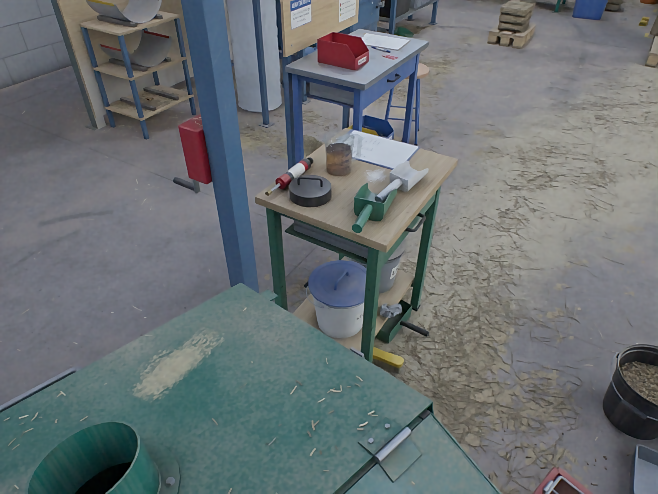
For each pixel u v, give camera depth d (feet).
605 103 14.530
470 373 6.977
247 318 3.106
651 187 10.915
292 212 5.371
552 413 6.511
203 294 8.188
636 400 5.847
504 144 12.447
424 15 22.060
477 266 8.792
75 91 14.889
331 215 5.289
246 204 4.838
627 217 10.012
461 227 9.695
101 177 11.045
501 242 9.336
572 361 7.182
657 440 6.230
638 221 9.917
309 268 8.718
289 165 10.282
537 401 6.655
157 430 2.386
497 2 24.065
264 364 2.686
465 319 7.798
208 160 4.475
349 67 8.584
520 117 13.727
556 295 8.245
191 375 2.707
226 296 3.386
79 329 7.572
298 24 8.646
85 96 12.393
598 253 9.116
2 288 8.256
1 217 9.826
